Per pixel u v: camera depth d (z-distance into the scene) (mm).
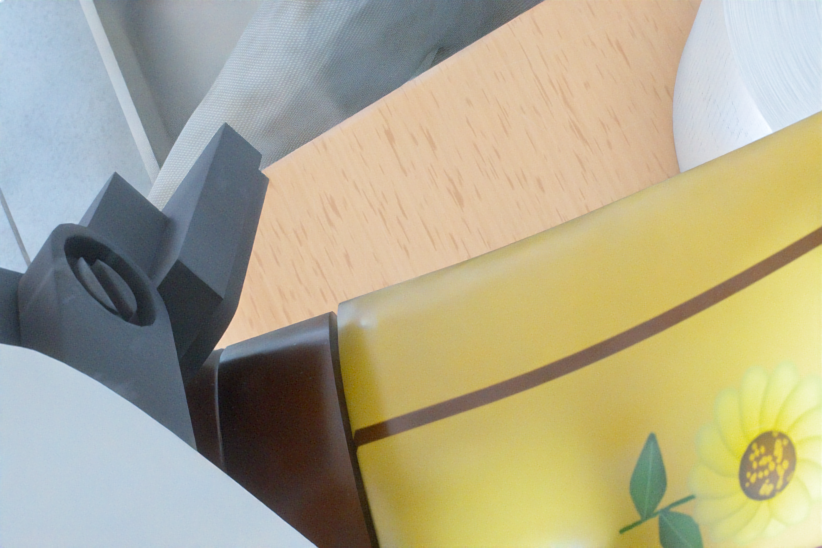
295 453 155
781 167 156
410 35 1159
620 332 153
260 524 102
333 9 1087
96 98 1442
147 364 123
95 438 94
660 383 152
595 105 510
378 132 510
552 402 152
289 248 503
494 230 502
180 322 136
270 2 1154
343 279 500
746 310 152
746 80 407
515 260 162
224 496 101
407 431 154
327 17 1093
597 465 152
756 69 408
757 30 410
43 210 1421
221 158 160
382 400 155
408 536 153
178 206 161
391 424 154
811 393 154
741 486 155
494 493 152
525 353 154
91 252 132
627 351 152
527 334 155
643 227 158
